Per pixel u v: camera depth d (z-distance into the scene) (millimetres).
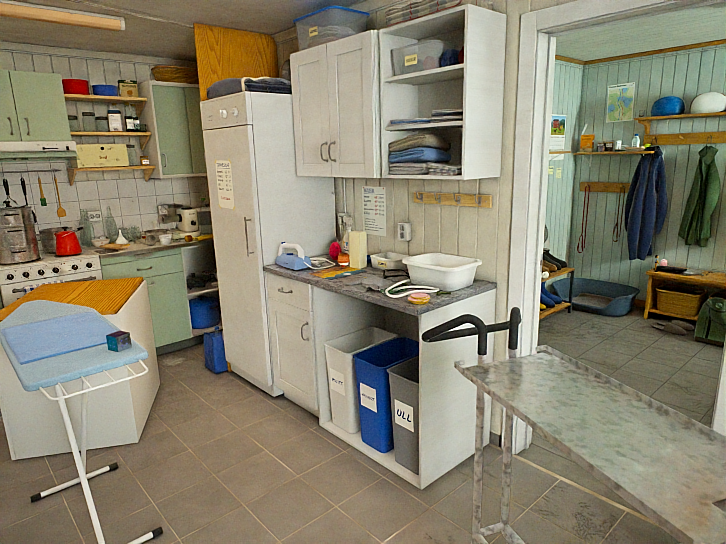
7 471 2533
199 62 3127
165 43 3588
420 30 2327
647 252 4563
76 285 3106
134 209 4149
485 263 2481
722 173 4168
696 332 3941
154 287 3798
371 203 3028
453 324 1535
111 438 2716
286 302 2877
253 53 3359
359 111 2517
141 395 2912
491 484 2329
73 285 3108
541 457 2524
